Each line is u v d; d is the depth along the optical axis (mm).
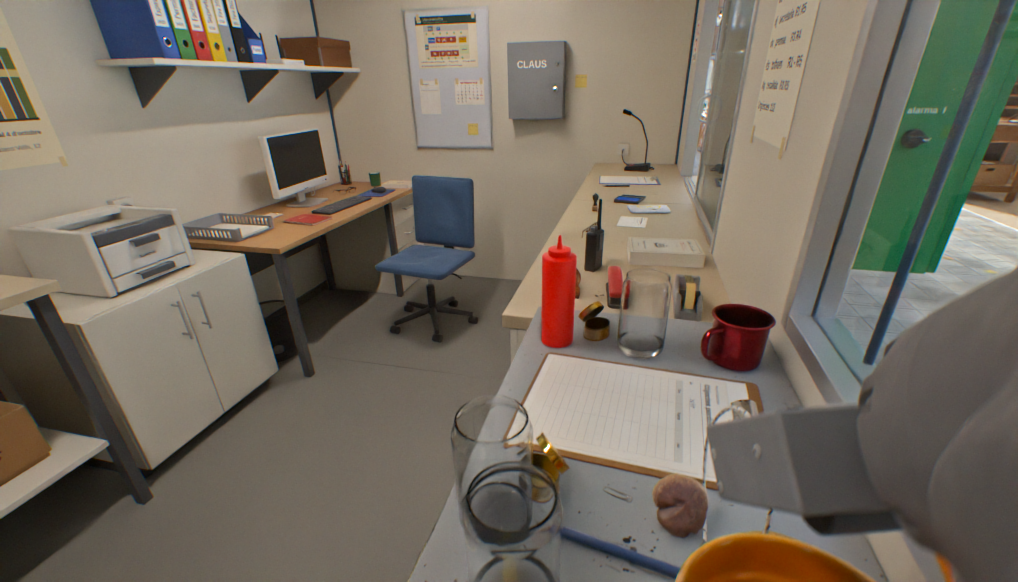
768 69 983
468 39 2969
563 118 3058
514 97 2979
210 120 2468
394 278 3341
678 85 2818
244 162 2707
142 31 1885
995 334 108
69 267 1650
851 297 3290
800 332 658
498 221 3486
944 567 170
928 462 126
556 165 3202
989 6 628
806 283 682
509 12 2863
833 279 671
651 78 2836
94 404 1526
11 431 1411
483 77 3049
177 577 1468
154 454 1796
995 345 106
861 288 3429
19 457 1436
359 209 2775
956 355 121
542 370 713
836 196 623
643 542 449
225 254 2117
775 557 310
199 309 1927
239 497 1752
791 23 854
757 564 315
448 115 3213
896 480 141
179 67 2172
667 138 2961
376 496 1747
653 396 649
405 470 1863
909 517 141
